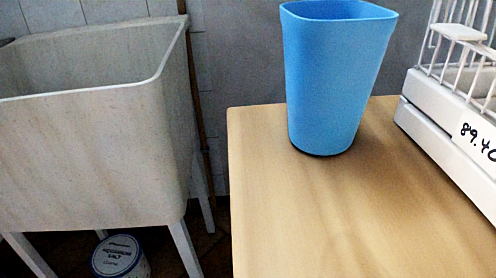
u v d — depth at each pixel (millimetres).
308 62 158
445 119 176
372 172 189
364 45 149
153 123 433
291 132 209
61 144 439
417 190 172
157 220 583
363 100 175
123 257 922
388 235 147
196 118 998
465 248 135
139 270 935
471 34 131
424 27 665
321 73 158
